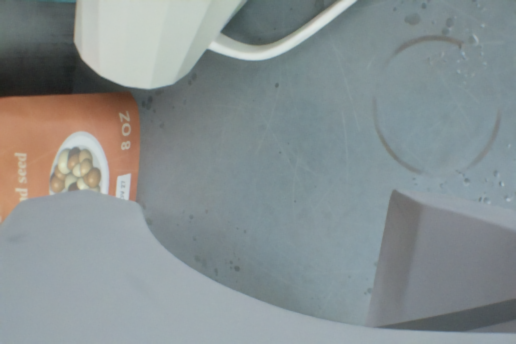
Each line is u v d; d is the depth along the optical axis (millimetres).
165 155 354
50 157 313
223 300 51
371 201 264
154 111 356
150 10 231
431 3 230
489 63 218
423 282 102
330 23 265
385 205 260
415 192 120
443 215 96
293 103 285
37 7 360
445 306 96
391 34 245
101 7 237
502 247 82
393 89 249
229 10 251
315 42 272
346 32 260
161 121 353
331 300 286
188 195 345
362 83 259
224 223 328
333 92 269
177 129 344
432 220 99
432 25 232
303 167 287
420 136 244
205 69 322
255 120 303
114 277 53
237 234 323
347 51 261
